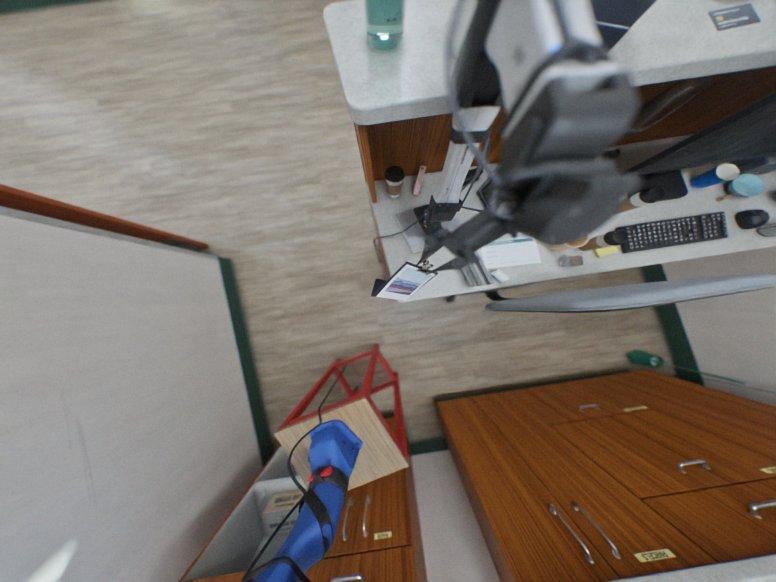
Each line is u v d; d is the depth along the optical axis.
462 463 0.770
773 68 0.418
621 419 0.839
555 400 1.027
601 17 0.284
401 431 0.717
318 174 1.370
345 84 0.287
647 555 0.445
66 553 0.509
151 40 1.434
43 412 0.529
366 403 0.599
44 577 0.475
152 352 0.791
